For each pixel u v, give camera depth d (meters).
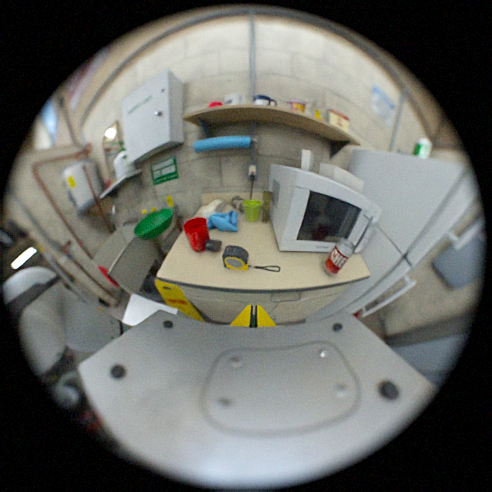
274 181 0.414
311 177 0.198
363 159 0.205
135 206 0.672
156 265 1.299
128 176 0.369
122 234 0.740
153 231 0.457
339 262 0.249
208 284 0.295
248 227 0.493
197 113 0.186
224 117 0.266
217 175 0.571
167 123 0.207
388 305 0.451
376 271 0.247
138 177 0.486
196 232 0.327
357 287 0.364
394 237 0.148
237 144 0.365
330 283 0.279
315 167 0.466
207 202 0.677
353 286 0.399
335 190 0.204
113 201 0.577
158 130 0.221
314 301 0.470
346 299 0.432
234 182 0.602
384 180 0.137
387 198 0.152
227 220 0.455
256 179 0.540
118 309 0.740
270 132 0.365
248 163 0.479
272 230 0.478
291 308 0.525
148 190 0.593
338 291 0.408
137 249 0.594
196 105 0.215
